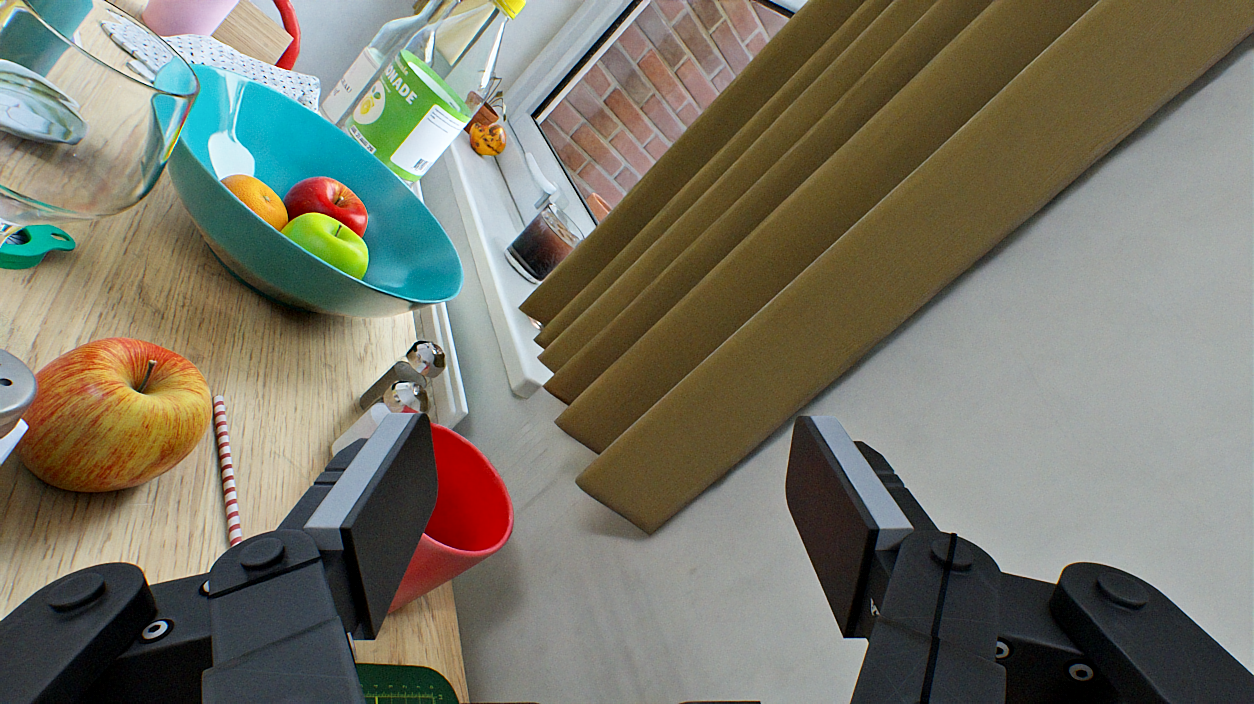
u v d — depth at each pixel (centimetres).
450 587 45.5
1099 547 33.6
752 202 47.3
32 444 27.9
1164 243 37.5
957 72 40.4
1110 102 36.7
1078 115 36.9
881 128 41.6
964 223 39.6
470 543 41.1
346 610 8.5
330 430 46.9
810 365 43.6
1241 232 35.3
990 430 39.4
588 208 111.4
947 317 44.1
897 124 41.5
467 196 100.4
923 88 40.7
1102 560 33.3
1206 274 35.5
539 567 59.6
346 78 77.4
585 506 59.0
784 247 45.1
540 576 59.0
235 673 5.5
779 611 43.2
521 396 71.4
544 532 61.1
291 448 42.8
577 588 55.5
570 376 53.8
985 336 41.9
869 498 9.2
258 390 44.1
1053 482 36.1
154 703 7.2
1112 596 7.1
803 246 45.3
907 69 43.7
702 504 50.8
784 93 50.3
